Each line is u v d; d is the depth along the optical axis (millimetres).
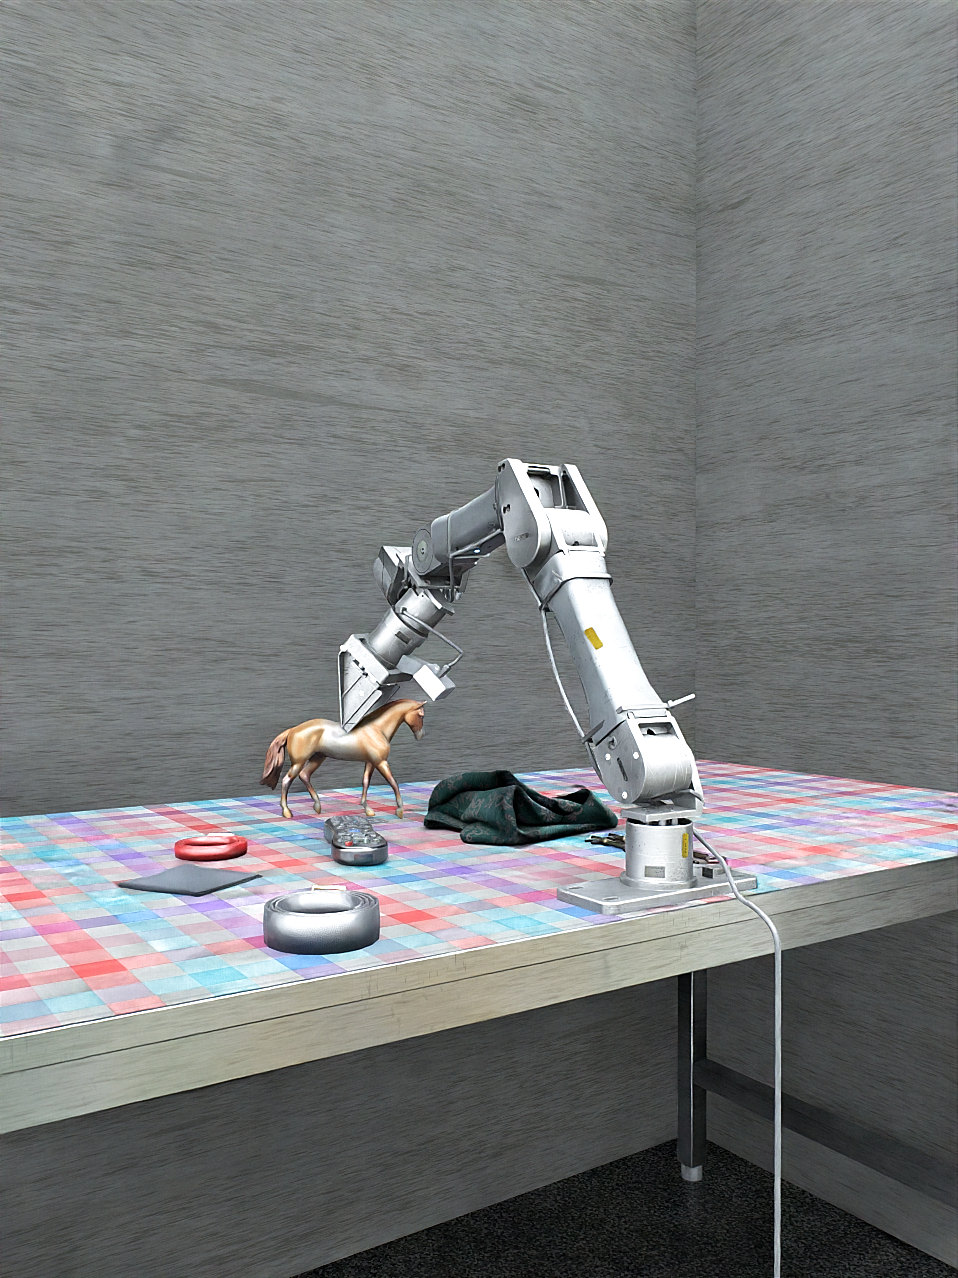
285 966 775
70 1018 670
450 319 1873
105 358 1547
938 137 1754
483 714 1921
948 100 1740
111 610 1555
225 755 1653
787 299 2008
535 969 868
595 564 1088
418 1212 1855
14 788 1484
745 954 1000
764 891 1001
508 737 1952
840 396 1914
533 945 854
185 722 1618
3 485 1473
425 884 1031
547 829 1247
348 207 1761
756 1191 1999
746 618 2096
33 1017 672
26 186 1485
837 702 1924
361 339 1777
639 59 2112
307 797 1586
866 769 1876
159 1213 1603
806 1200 1967
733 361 2118
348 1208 1780
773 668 2042
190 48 1612
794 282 1995
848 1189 1913
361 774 1785
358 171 1771
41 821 1383
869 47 1859
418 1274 1740
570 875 1069
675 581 2180
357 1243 1790
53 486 1509
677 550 2183
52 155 1504
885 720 1844
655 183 2139
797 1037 2003
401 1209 1836
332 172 1744
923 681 1784
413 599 1354
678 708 2189
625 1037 2117
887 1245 1822
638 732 986
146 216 1578
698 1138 2037
